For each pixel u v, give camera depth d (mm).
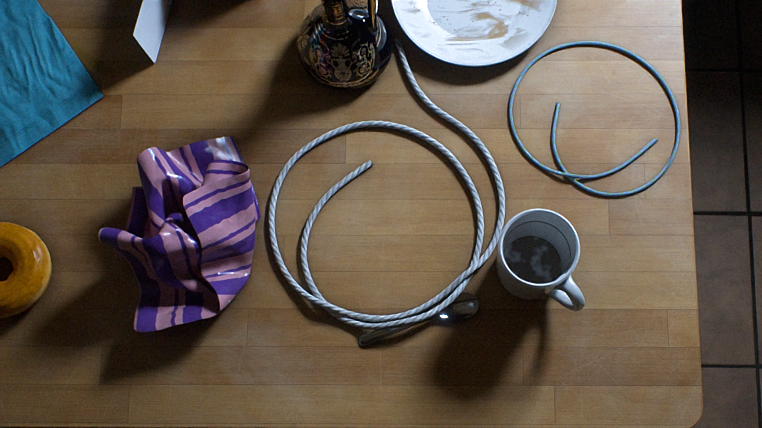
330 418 892
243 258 908
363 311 912
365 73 929
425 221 930
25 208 938
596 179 936
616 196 932
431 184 937
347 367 901
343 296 915
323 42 900
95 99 958
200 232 856
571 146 943
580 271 917
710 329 1647
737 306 1654
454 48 953
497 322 908
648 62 960
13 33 974
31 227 934
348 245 926
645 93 954
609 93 954
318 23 896
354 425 890
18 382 903
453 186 936
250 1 980
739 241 1678
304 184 939
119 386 901
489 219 929
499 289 915
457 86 958
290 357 904
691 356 899
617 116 949
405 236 927
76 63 966
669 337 903
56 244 930
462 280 906
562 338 904
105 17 979
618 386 894
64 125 955
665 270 916
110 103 959
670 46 964
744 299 1657
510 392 894
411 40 949
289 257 924
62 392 900
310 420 891
